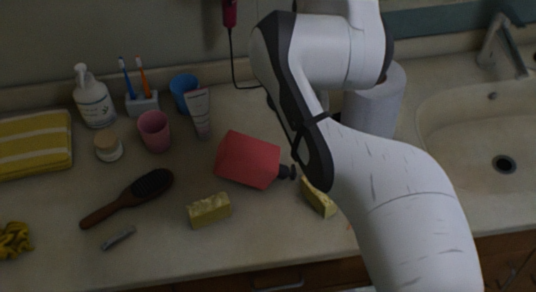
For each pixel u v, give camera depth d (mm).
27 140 1367
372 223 564
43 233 1272
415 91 1480
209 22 1370
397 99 1191
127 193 1306
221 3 1258
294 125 649
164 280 1209
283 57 685
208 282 1276
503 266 1451
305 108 640
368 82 741
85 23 1320
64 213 1301
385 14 1414
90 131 1439
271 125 1430
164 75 1462
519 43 1557
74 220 1289
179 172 1356
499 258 1406
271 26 701
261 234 1252
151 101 1418
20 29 1308
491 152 1526
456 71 1516
